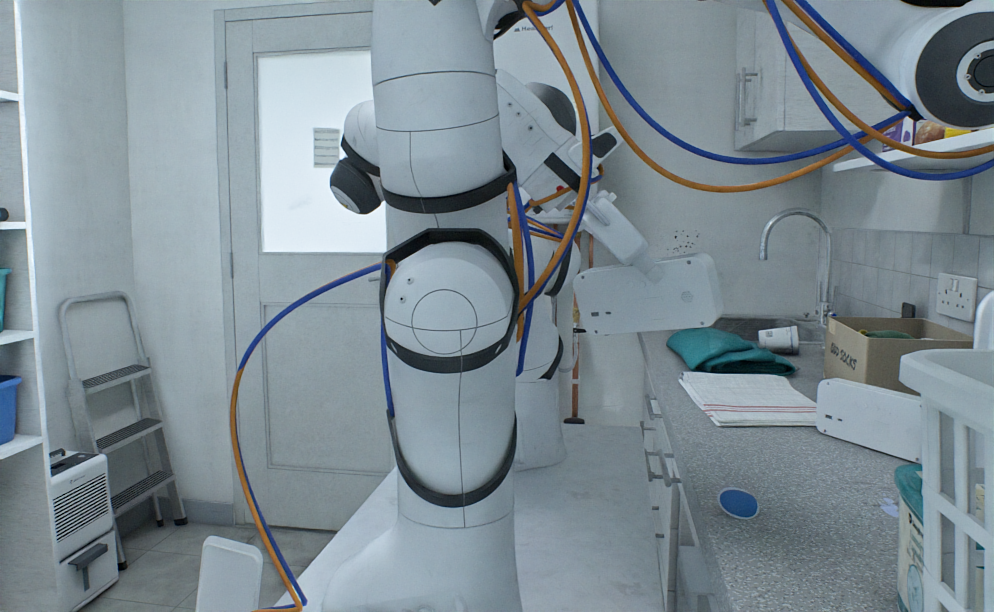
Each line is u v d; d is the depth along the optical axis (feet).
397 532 2.104
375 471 8.867
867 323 4.597
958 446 1.038
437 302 1.685
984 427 0.964
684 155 7.808
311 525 9.053
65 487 6.839
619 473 3.679
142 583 7.672
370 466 8.871
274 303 8.812
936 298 4.851
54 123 7.637
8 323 5.999
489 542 2.033
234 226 8.774
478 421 1.938
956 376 1.017
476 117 1.910
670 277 2.706
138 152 8.885
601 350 8.195
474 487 1.990
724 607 2.046
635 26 7.741
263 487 9.106
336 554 2.786
